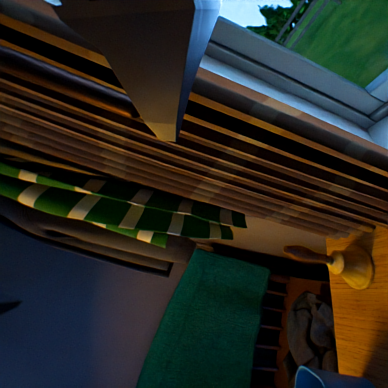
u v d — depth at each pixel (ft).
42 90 0.508
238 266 2.412
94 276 2.033
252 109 0.626
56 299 1.768
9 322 1.524
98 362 1.575
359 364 0.777
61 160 1.444
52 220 1.613
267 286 2.378
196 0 0.189
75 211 1.163
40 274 1.850
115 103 0.317
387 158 0.726
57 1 0.637
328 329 1.615
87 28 0.225
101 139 0.628
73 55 0.501
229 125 0.588
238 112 0.453
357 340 0.845
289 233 1.942
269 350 2.037
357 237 1.197
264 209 0.874
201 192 0.815
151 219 1.337
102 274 2.077
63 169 1.206
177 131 0.306
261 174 0.639
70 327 1.668
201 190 0.813
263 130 0.621
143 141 0.615
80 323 1.717
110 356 1.634
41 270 1.876
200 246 2.780
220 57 0.848
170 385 1.513
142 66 0.241
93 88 0.311
